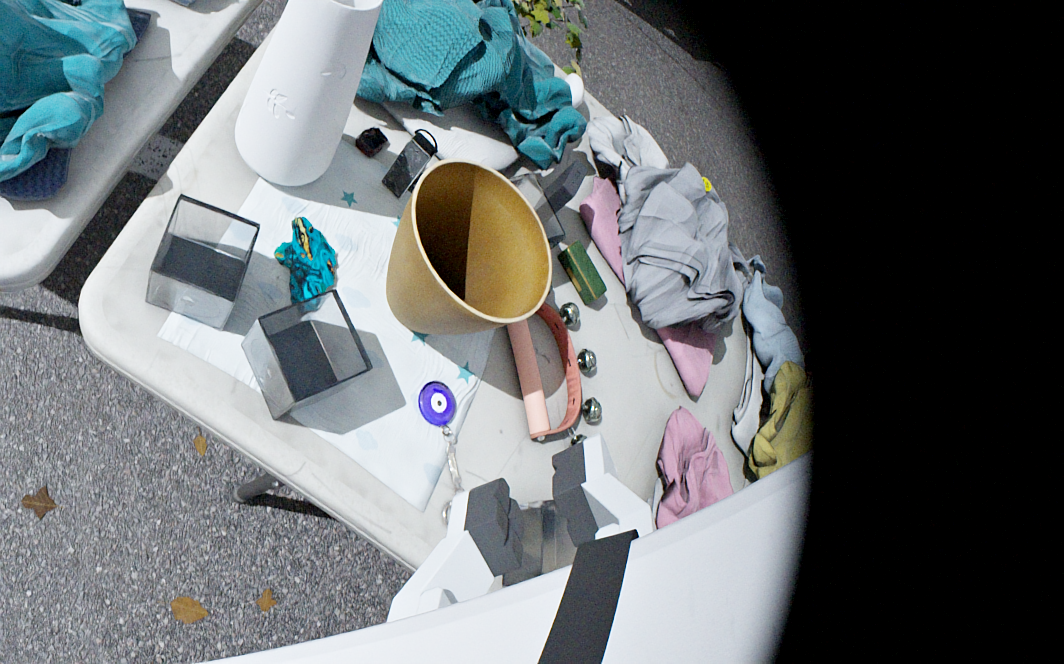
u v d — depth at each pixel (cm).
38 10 62.7
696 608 6.2
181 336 63.8
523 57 58.6
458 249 59.2
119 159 68.1
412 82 63.7
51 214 67.0
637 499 9.6
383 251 64.6
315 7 42.3
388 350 62.7
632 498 9.8
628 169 55.5
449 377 61.8
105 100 69.3
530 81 61.8
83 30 62.3
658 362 60.6
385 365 62.4
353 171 66.4
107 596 119.2
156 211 66.5
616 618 7.7
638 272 56.9
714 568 6.3
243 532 119.9
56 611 119.1
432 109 63.5
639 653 6.8
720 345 60.2
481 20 55.9
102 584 119.6
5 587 120.3
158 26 71.1
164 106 69.4
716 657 5.3
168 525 120.9
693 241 48.0
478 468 60.1
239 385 62.9
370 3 43.5
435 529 59.3
